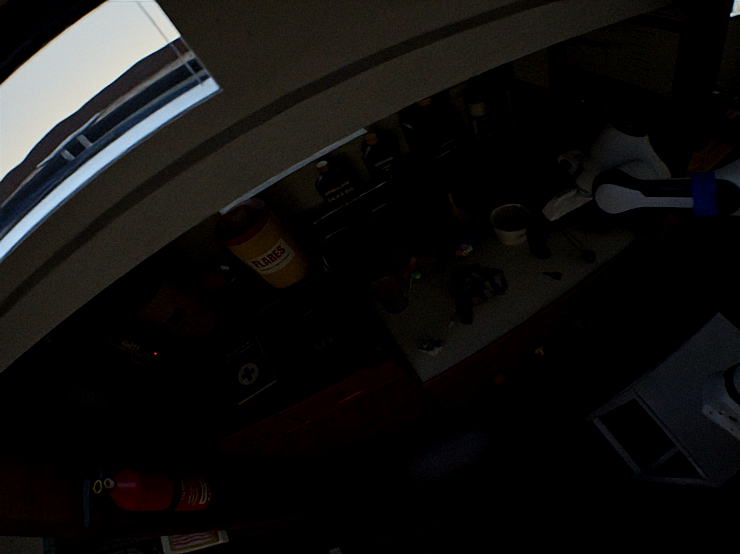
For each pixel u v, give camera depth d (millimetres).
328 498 1355
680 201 394
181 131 289
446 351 897
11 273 290
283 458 1186
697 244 1489
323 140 361
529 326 928
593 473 1119
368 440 1436
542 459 1247
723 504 507
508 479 1249
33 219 276
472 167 1126
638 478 946
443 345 902
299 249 1089
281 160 358
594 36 591
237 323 1097
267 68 281
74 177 280
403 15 288
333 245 1132
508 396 1487
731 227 1435
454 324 937
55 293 334
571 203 669
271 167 359
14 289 303
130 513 562
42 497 416
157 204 329
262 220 927
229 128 309
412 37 310
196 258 1195
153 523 591
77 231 303
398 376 984
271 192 1135
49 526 383
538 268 939
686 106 499
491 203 1125
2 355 346
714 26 337
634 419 1178
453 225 1025
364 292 1124
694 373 671
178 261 1171
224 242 925
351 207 1166
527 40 356
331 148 1122
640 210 463
